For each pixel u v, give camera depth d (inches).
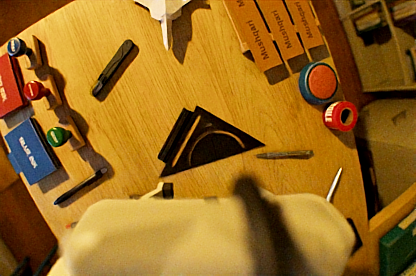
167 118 14.32
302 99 15.40
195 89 14.29
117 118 13.87
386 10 36.16
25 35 12.10
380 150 33.94
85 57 13.01
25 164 12.67
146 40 13.41
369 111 48.86
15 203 46.51
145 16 13.16
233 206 2.38
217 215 2.22
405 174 29.40
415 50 35.66
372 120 43.05
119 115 13.87
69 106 13.31
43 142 12.98
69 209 14.25
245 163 15.49
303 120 15.64
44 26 12.24
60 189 13.97
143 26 13.25
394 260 17.71
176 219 2.17
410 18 31.75
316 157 16.24
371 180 31.24
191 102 14.38
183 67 13.98
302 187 16.44
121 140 14.11
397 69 47.73
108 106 13.68
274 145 15.60
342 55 52.63
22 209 47.00
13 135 12.28
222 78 14.42
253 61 14.53
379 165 35.39
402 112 35.50
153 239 2.01
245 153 15.38
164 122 14.33
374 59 50.40
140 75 13.69
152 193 7.40
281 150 15.73
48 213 14.06
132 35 13.24
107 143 14.01
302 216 2.14
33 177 12.87
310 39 14.06
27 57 11.70
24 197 46.71
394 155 30.84
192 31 13.71
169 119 14.34
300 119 15.60
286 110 15.35
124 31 13.13
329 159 16.44
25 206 47.03
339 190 17.04
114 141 14.05
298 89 15.25
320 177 16.56
